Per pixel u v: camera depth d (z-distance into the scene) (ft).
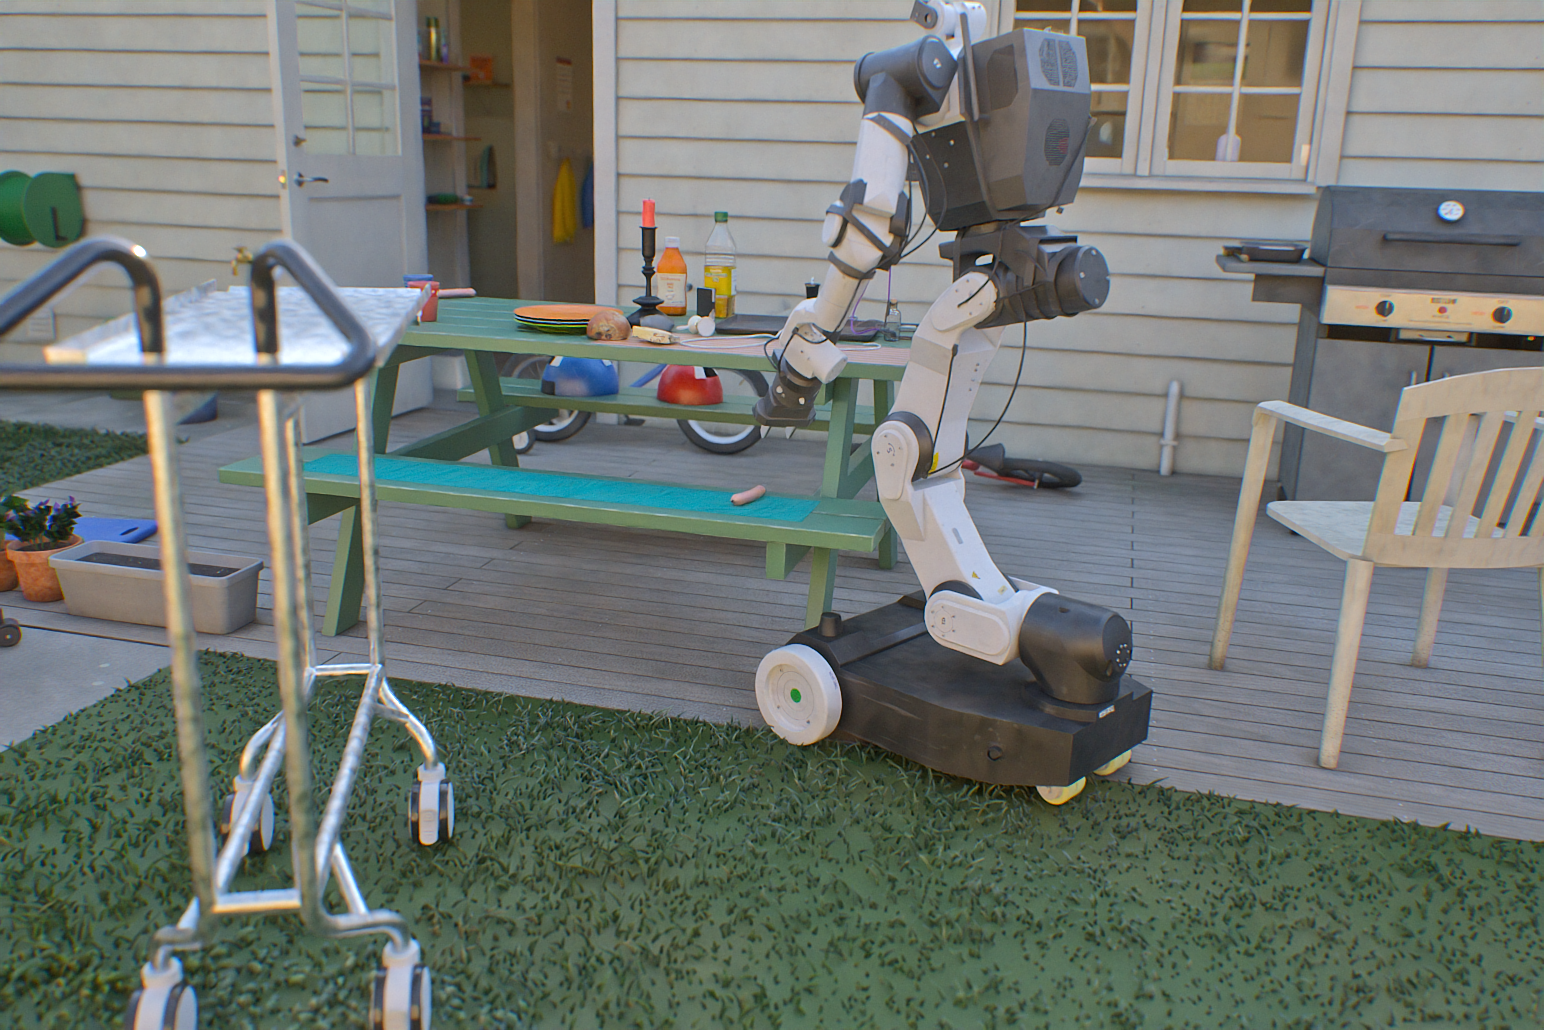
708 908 6.634
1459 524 8.099
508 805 7.511
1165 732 8.906
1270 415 9.355
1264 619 11.200
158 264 19.653
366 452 6.990
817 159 16.675
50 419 17.460
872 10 16.027
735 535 8.564
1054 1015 5.920
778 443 17.405
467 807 7.571
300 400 4.927
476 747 8.365
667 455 16.519
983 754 7.792
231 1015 5.715
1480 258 12.663
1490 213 12.701
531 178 24.372
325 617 10.201
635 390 13.079
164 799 7.493
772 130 16.718
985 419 16.974
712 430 17.962
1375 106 14.862
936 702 7.908
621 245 17.631
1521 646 10.753
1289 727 9.049
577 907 6.627
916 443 8.223
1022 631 7.942
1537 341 13.142
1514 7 14.280
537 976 6.010
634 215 17.516
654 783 7.934
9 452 15.473
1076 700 7.786
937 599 8.287
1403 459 7.941
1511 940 6.618
